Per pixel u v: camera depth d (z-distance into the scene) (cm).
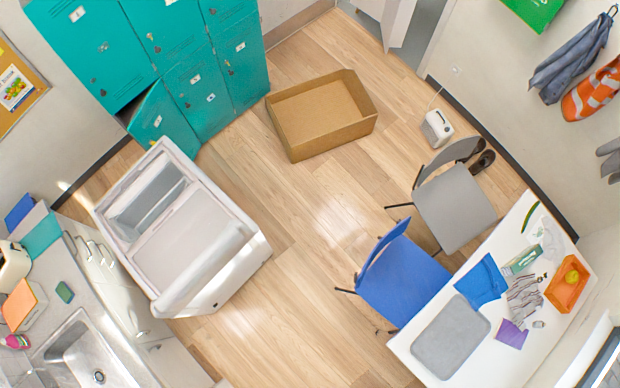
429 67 267.2
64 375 143.6
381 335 211.9
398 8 221.7
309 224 250.9
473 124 270.0
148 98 171.4
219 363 224.6
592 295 165.2
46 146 198.9
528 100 206.7
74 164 233.7
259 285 239.5
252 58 219.5
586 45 131.0
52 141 200.6
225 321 232.5
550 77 161.6
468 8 195.5
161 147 180.4
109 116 228.9
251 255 191.0
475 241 248.4
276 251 245.7
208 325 231.5
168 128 202.9
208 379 202.7
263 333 230.9
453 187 211.7
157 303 125.6
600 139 172.2
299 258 244.7
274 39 280.3
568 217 238.9
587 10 127.8
